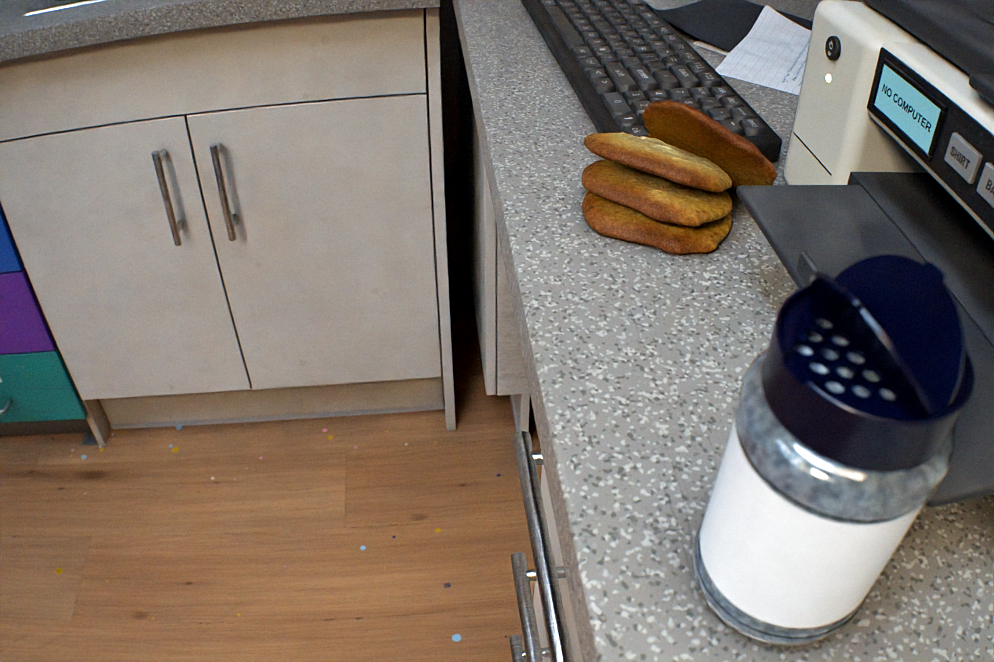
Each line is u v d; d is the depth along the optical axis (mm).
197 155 1123
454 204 1918
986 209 325
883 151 450
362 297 1343
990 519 325
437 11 1038
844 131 449
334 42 1045
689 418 377
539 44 772
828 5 451
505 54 746
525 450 502
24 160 1068
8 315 1243
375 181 1202
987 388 308
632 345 417
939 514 329
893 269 226
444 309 1384
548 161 573
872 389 214
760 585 260
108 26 929
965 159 332
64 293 1241
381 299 1352
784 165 584
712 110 601
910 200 433
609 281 461
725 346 418
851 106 437
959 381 202
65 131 1058
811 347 228
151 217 1177
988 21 383
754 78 723
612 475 349
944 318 208
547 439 381
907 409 207
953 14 383
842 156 457
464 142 1625
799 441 223
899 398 211
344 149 1158
